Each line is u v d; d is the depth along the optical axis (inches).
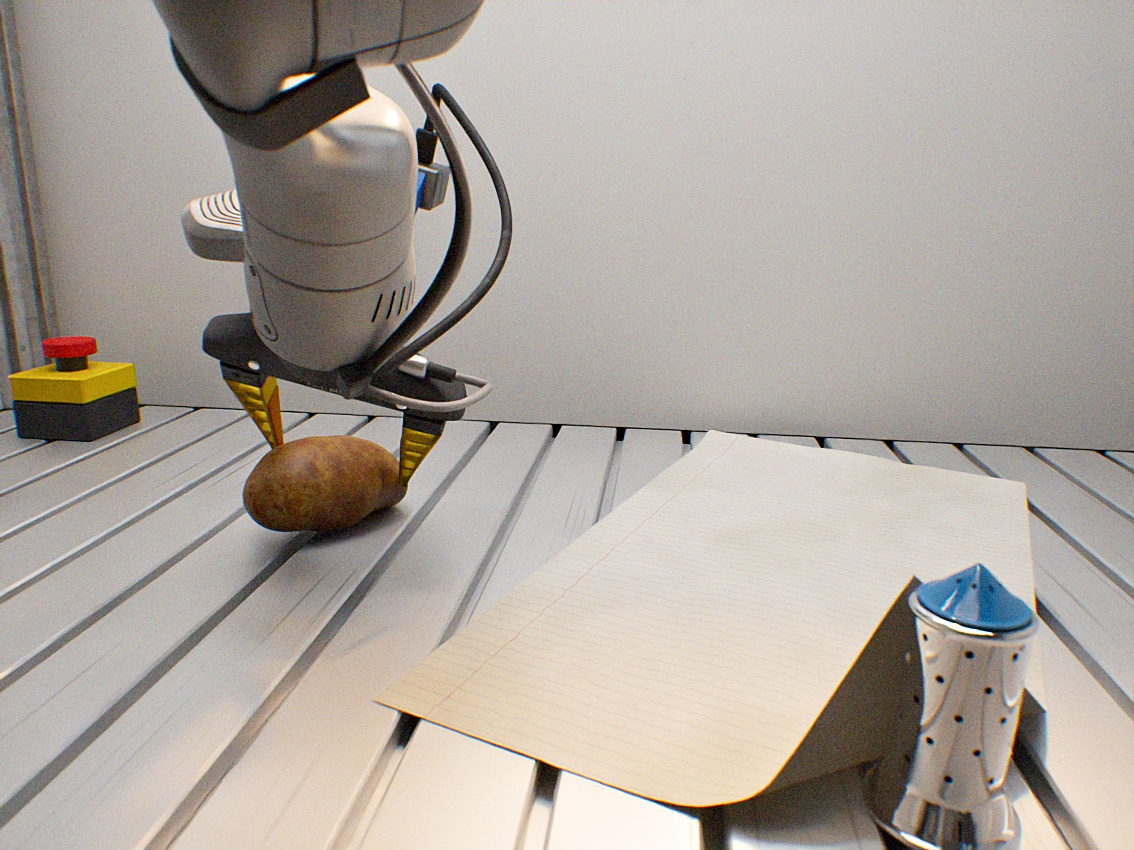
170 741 11.91
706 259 27.14
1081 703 13.16
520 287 28.16
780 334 27.48
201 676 13.55
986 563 18.30
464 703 12.92
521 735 12.12
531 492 22.42
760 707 12.83
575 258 27.67
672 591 16.70
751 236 26.77
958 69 24.74
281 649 14.42
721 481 23.43
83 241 29.71
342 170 11.29
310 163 10.88
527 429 28.61
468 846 10.07
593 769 11.44
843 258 26.59
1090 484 23.76
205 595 16.32
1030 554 18.81
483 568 18.41
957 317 26.63
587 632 15.06
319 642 15.13
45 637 14.65
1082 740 12.23
